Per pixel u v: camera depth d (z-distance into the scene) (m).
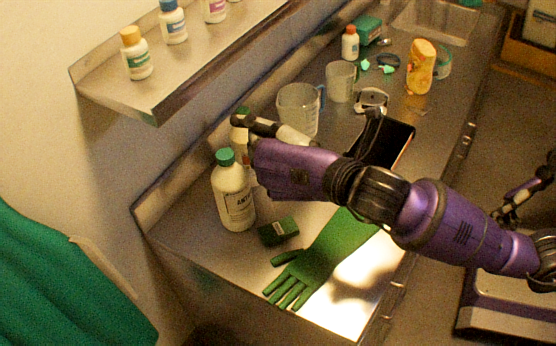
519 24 3.191
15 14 0.609
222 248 1.077
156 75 0.775
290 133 0.868
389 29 1.764
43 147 0.766
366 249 1.054
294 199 0.895
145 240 1.158
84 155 0.870
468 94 1.449
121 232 1.058
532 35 2.954
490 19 1.833
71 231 0.901
